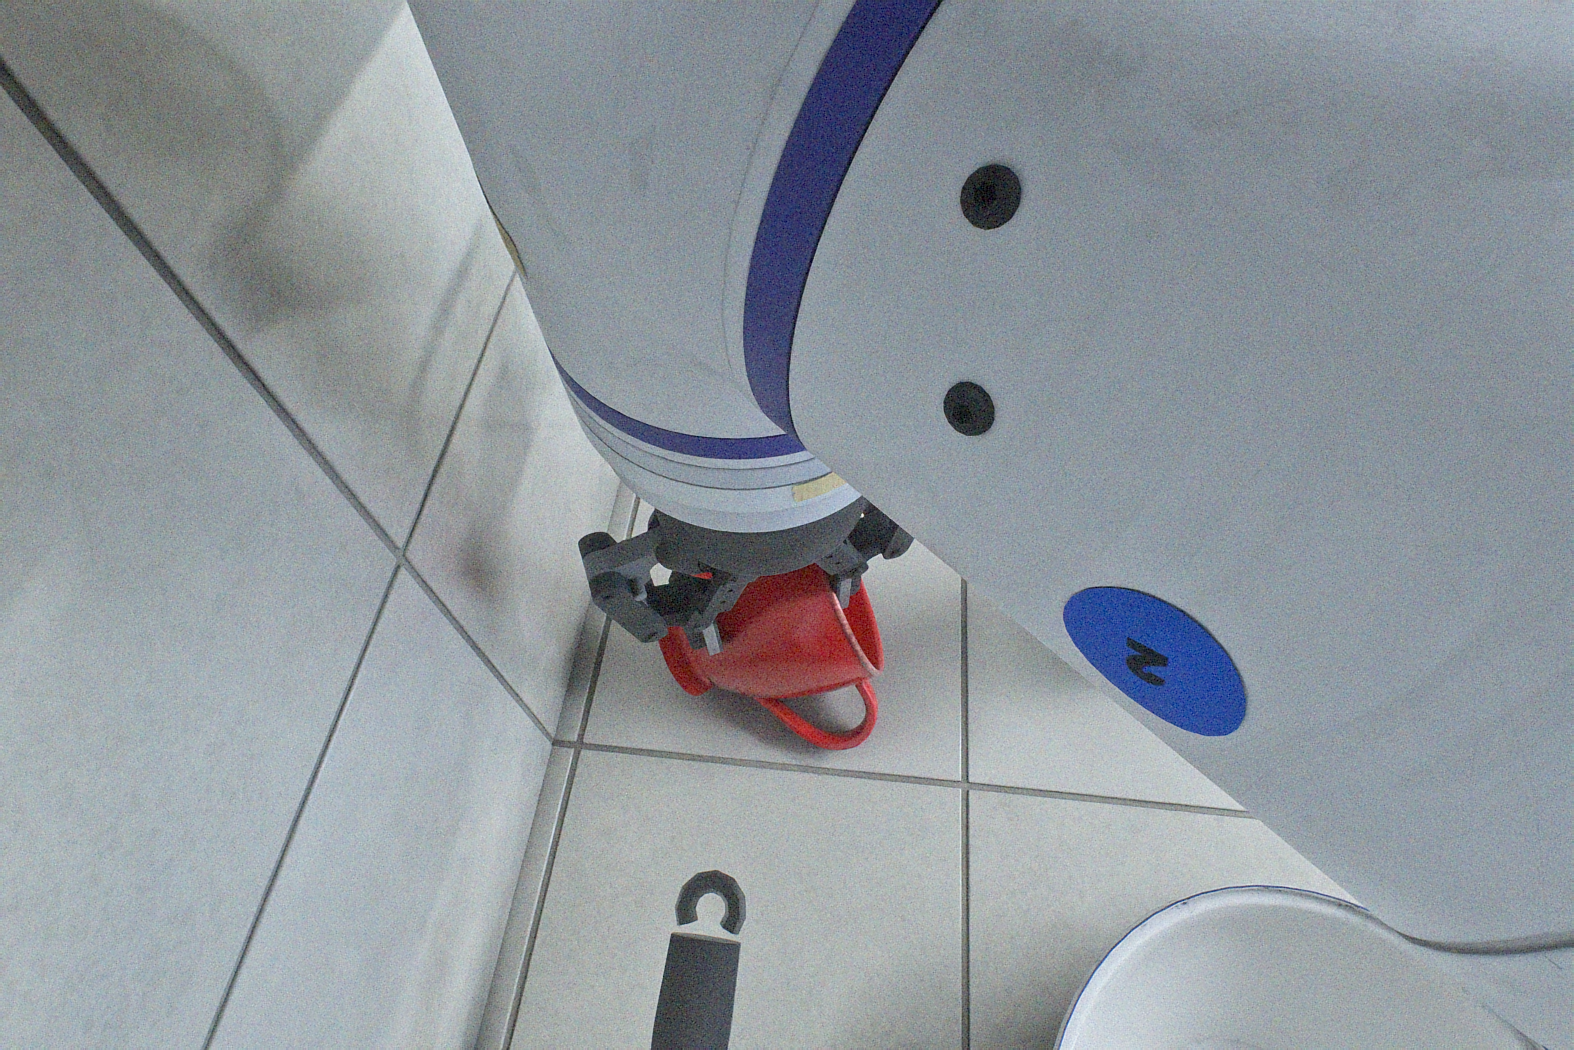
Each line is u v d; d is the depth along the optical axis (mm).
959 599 485
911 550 502
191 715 188
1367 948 338
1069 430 83
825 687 404
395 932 288
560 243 142
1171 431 77
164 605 177
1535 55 67
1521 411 64
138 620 171
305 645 226
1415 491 67
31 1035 155
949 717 448
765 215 97
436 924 320
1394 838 80
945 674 461
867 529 362
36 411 146
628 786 430
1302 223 70
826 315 98
